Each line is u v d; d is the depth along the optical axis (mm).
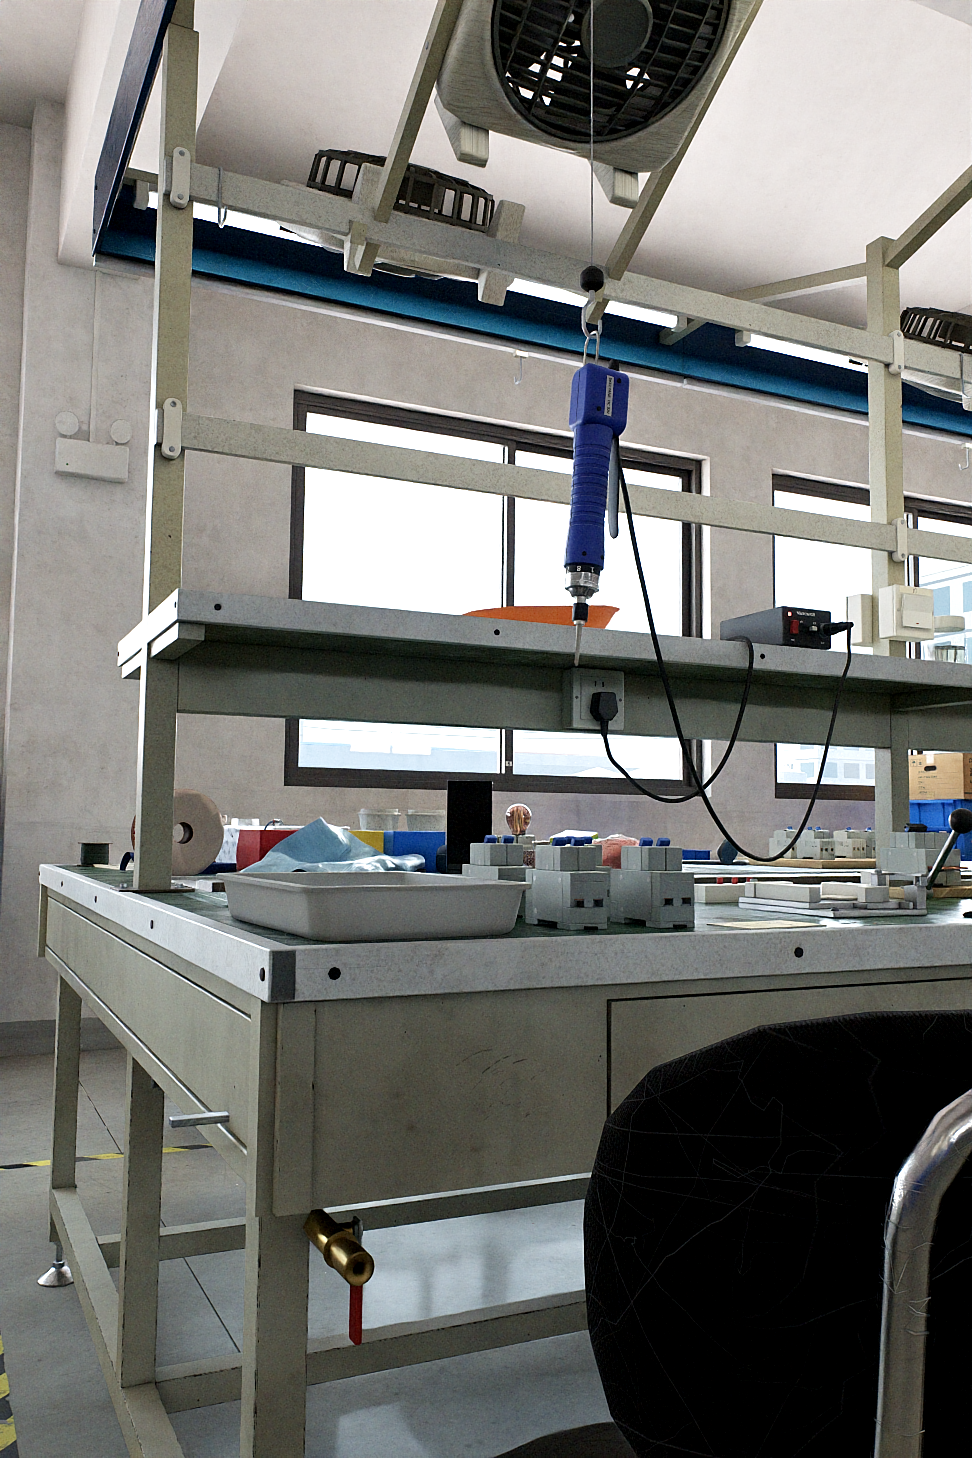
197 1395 1420
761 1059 334
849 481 6459
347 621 1372
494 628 1454
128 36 3185
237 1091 884
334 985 789
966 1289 321
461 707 1636
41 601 4369
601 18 1421
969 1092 308
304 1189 782
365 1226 2048
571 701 1679
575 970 869
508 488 1679
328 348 5190
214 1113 906
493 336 2489
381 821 2510
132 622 4507
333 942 838
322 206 1586
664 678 1138
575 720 1675
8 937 4239
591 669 1693
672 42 1472
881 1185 321
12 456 4588
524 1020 870
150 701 1454
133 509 4538
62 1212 2009
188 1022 1054
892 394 2034
